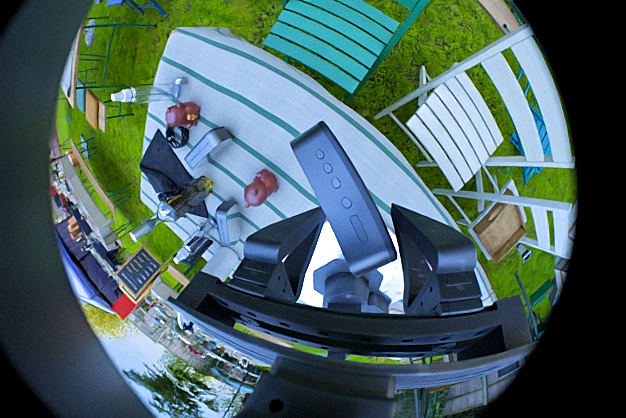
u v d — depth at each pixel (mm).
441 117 397
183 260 517
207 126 407
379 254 99
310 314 53
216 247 617
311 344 62
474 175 662
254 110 348
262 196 349
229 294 69
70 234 4189
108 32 1152
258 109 344
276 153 375
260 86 317
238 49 299
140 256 2518
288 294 88
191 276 2691
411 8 190
